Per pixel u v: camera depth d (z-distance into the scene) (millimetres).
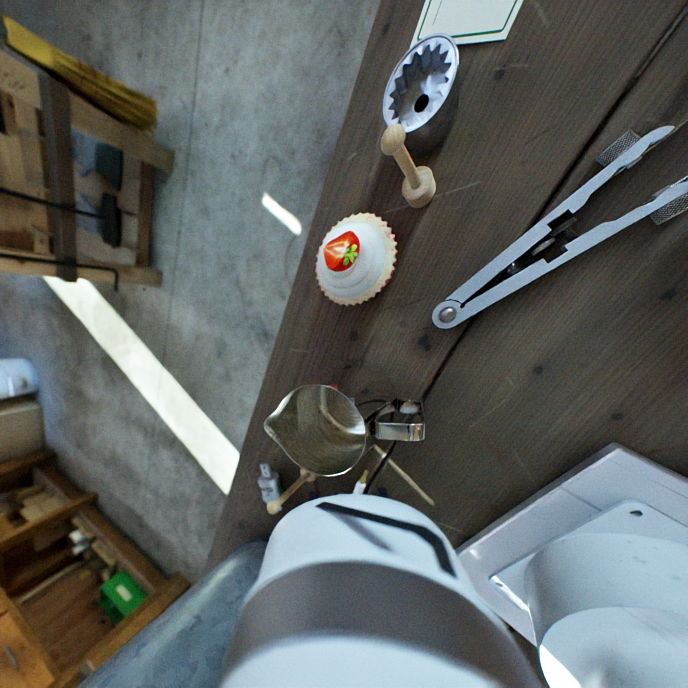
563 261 219
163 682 271
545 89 214
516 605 289
